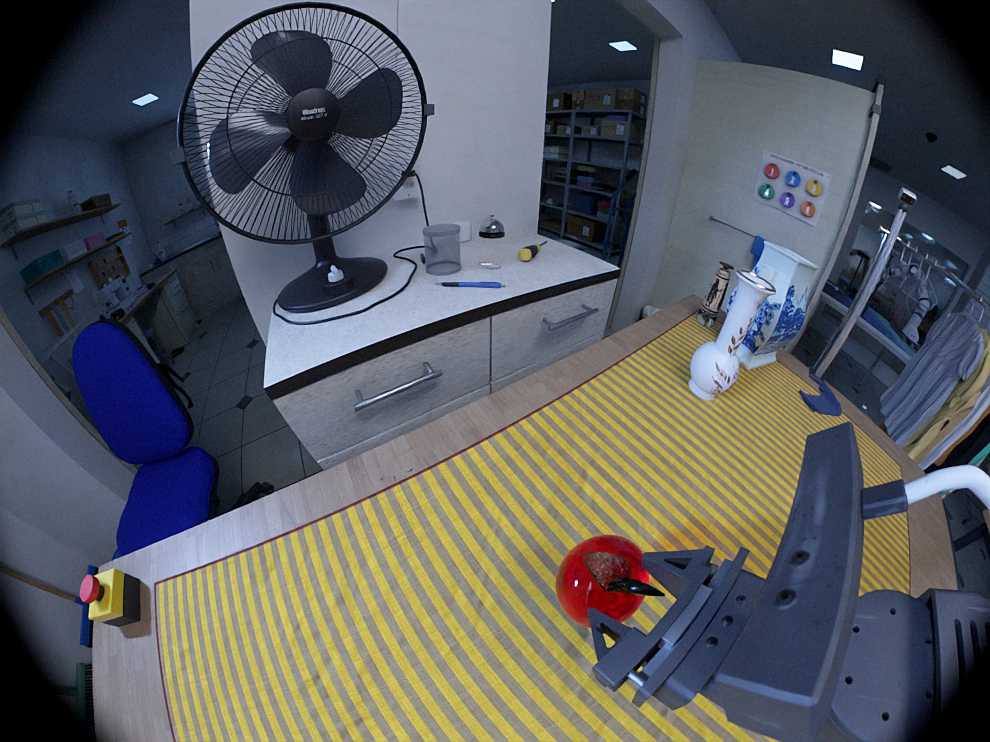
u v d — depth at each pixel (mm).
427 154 634
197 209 1817
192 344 1859
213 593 169
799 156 708
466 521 315
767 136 793
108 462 370
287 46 183
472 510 327
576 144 3471
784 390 502
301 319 457
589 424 437
